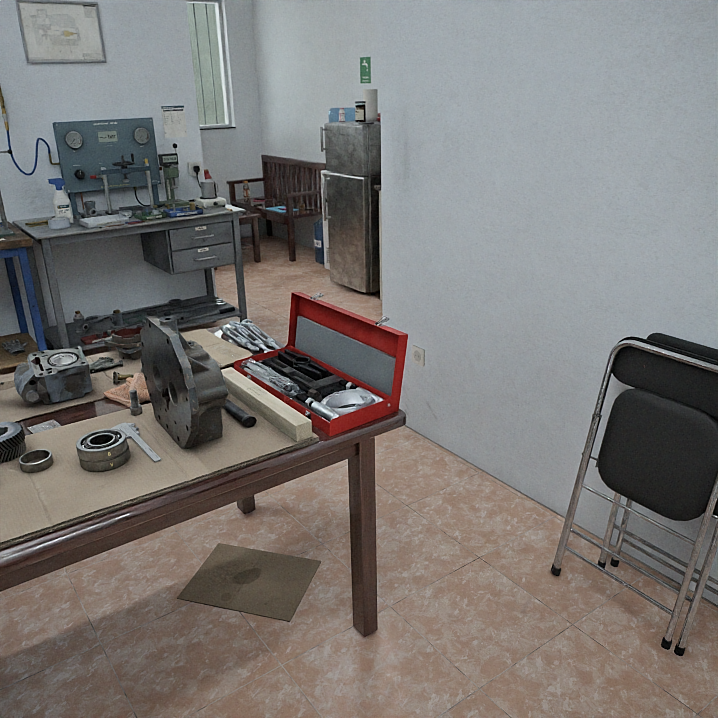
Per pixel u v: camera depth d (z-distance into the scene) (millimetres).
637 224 2064
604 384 2143
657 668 1933
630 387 2222
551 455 2581
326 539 2516
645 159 1993
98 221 3865
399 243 3028
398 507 2694
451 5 2456
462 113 2537
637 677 1906
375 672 1944
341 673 1943
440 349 2971
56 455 1608
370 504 1898
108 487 1473
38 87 3849
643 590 2227
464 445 2993
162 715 1828
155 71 4188
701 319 1970
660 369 2017
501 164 2442
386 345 1815
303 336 2105
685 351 1967
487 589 2249
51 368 1853
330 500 2750
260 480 1665
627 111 2003
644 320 2122
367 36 5490
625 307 2166
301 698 1868
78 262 4257
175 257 4018
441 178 2711
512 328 2590
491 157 2473
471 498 2739
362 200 5031
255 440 1653
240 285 4318
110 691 1904
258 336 2330
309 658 1997
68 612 2196
